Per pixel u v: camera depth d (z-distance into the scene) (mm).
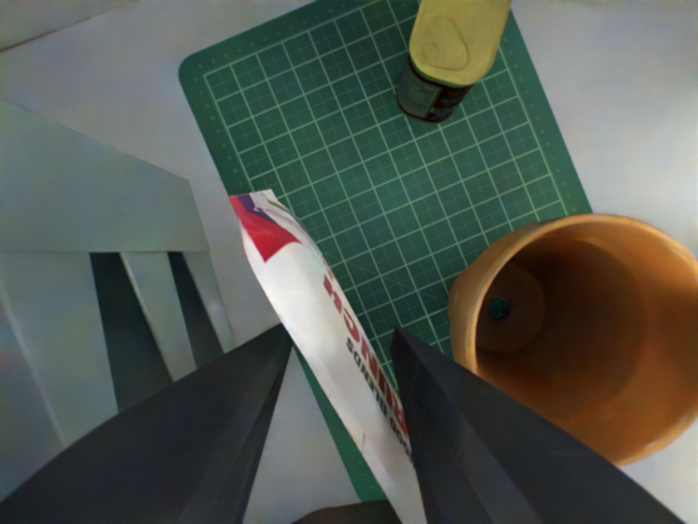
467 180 316
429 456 80
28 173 148
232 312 322
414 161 315
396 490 89
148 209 235
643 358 224
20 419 161
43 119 166
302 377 323
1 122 143
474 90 313
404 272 318
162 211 253
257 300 321
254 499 327
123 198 211
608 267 234
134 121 317
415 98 273
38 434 160
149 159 318
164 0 314
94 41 315
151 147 318
